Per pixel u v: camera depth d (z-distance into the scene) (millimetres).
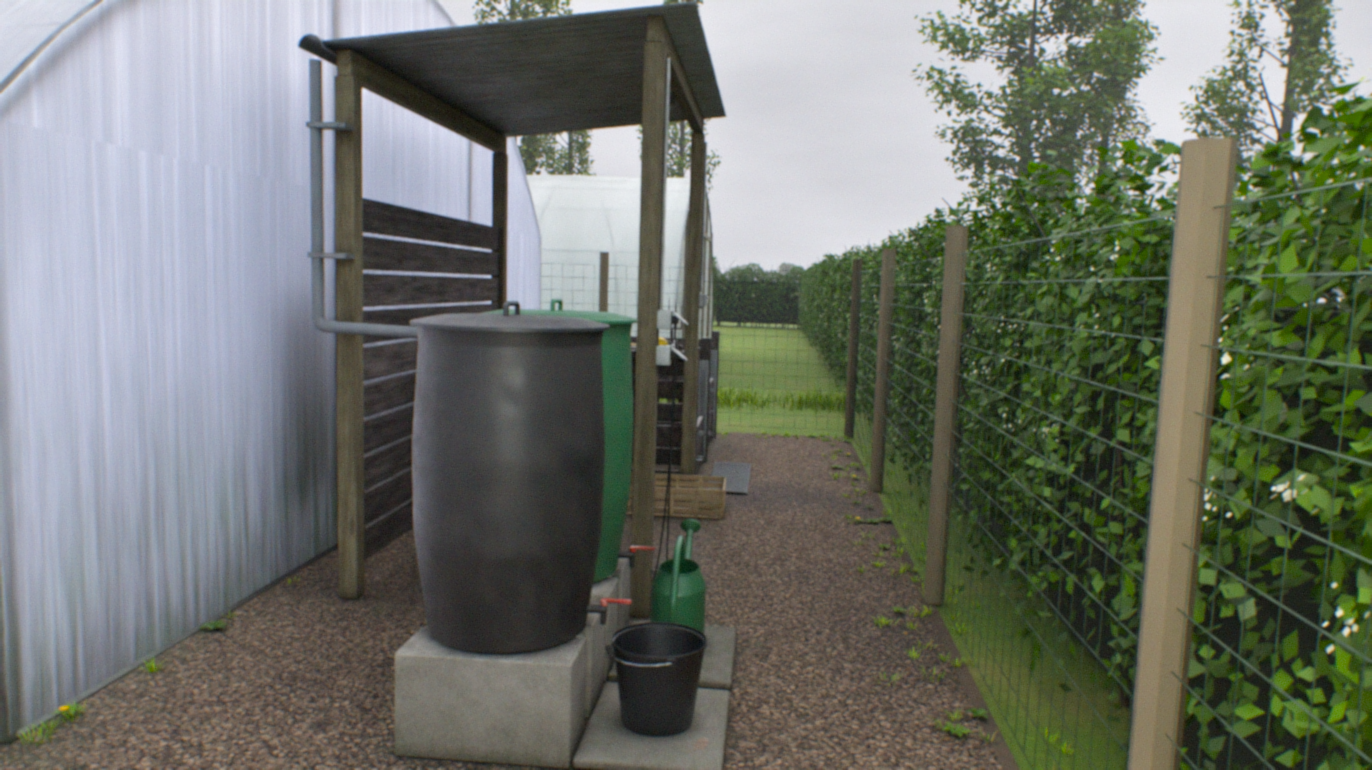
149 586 3247
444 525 2579
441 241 4843
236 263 3693
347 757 2644
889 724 2952
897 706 3082
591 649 2897
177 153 3302
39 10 2876
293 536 4231
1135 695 1804
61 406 2808
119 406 3059
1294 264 1681
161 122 3209
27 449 2685
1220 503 1896
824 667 3381
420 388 2632
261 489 3945
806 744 2805
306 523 4347
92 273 2913
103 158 2940
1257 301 1796
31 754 2606
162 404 3276
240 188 3699
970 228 5045
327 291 4459
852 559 4752
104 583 3023
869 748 2793
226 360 3652
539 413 2545
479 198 6691
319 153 3683
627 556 3391
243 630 3555
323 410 4468
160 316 3246
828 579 4411
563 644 2726
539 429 2547
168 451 3320
